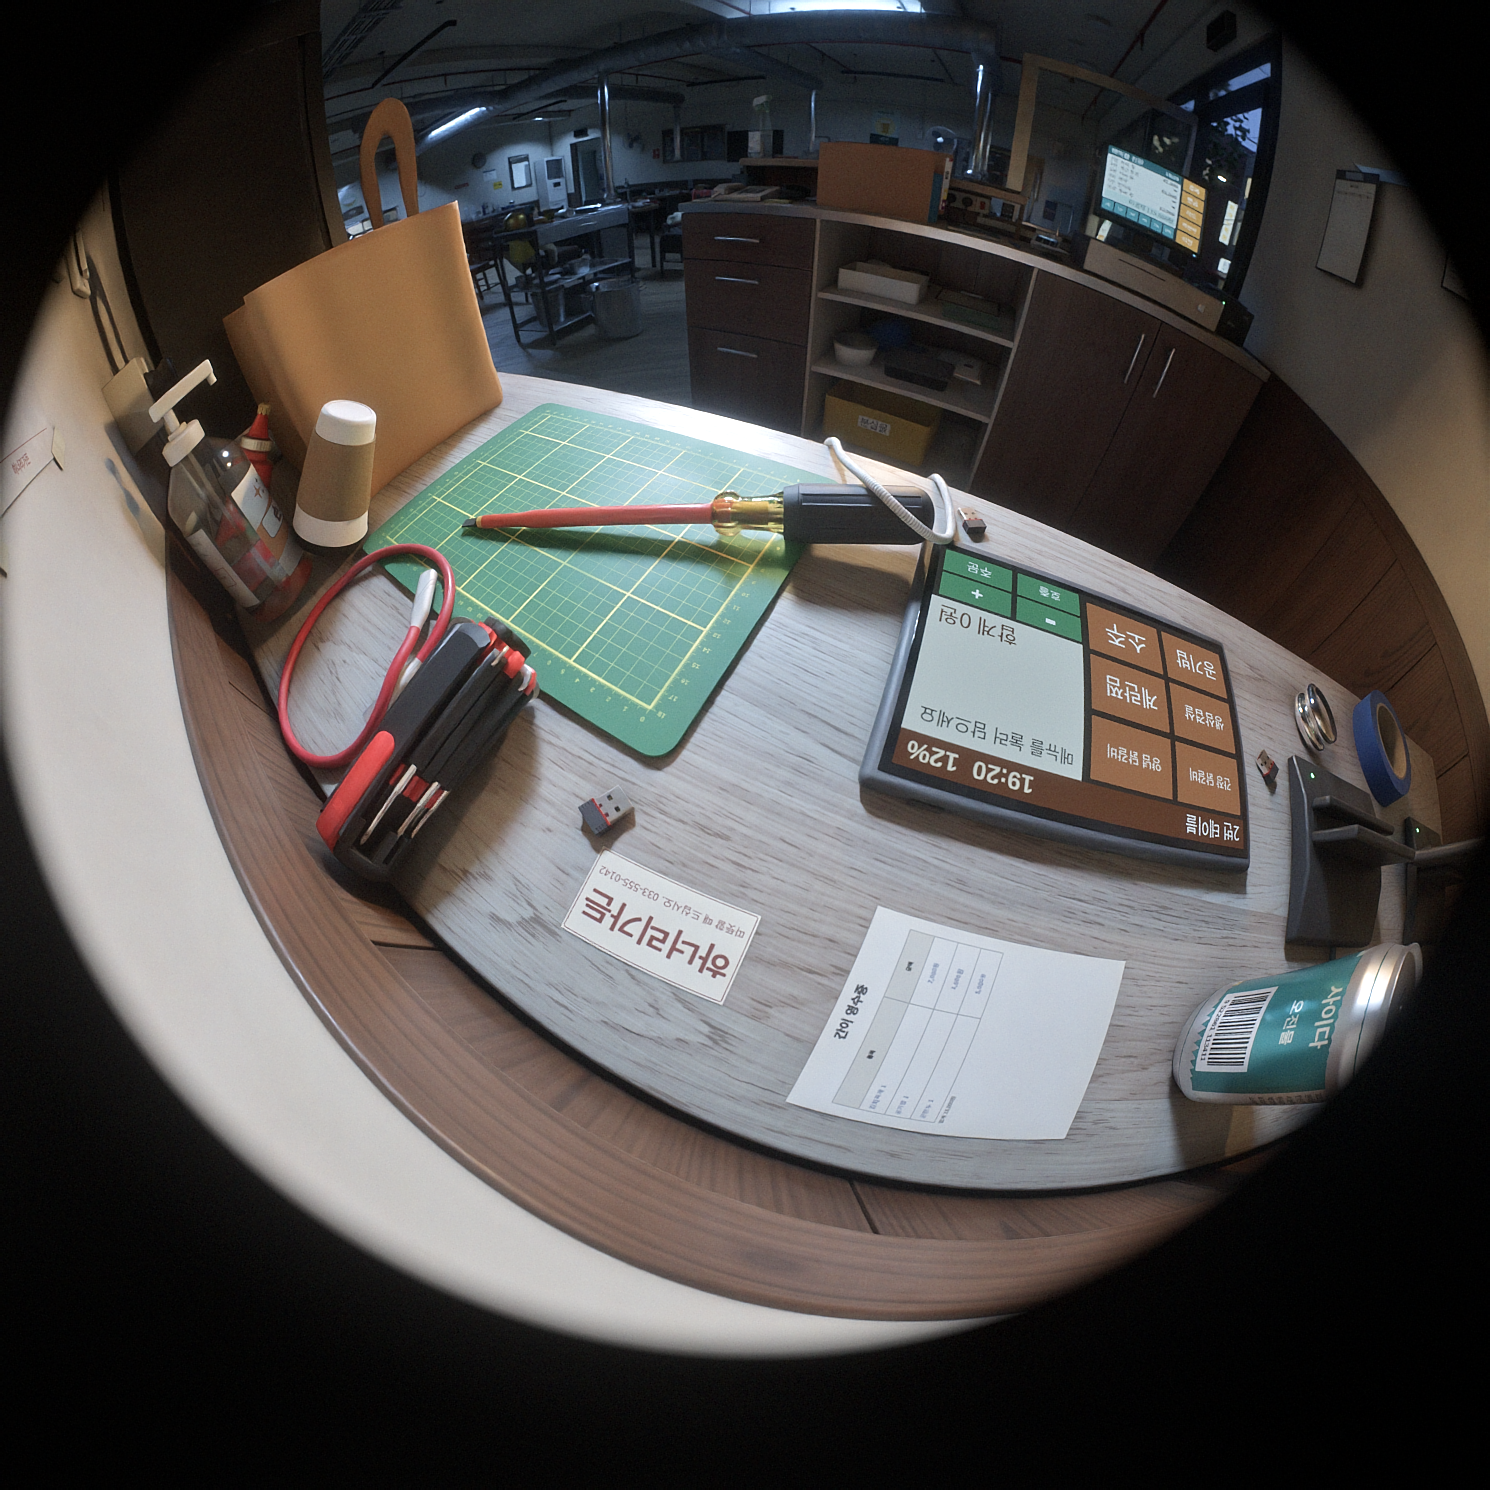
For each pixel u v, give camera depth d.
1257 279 0.687
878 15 1.470
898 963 0.139
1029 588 0.247
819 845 0.174
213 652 0.146
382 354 0.280
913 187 0.937
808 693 0.220
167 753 0.061
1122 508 1.178
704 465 0.330
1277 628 0.610
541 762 0.193
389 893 0.146
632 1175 0.051
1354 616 0.369
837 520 0.253
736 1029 0.124
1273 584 0.655
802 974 0.139
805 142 4.845
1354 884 0.079
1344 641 0.387
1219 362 0.729
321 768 0.170
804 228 1.086
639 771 0.193
